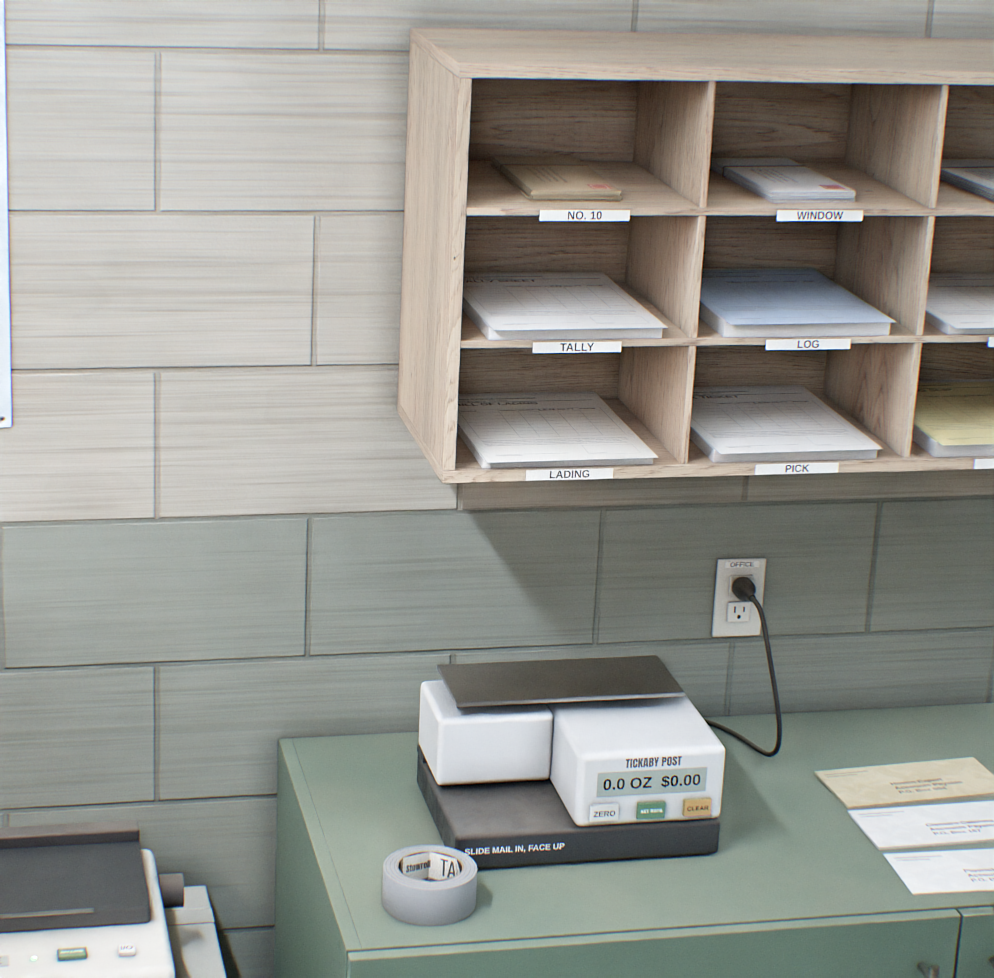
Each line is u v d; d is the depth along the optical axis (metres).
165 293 2.985
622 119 3.041
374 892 2.809
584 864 2.903
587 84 3.016
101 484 3.045
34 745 3.138
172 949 3.055
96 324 2.977
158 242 2.962
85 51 2.868
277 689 3.191
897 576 3.353
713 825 2.924
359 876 2.845
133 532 3.075
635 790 2.883
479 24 2.967
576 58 2.755
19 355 2.967
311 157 2.972
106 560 3.079
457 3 2.952
